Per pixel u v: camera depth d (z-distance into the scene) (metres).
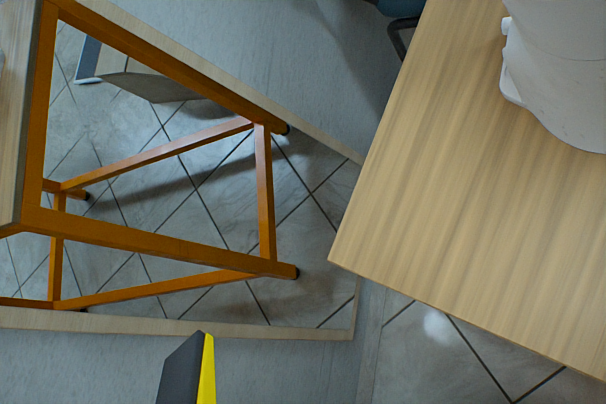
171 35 0.805
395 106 0.554
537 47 0.346
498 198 0.479
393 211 0.529
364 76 1.291
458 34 0.534
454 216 0.496
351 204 0.555
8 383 0.619
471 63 0.520
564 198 0.449
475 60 0.519
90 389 0.710
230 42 0.910
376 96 1.344
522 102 0.476
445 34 0.542
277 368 1.048
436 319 1.340
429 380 1.315
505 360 1.234
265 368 1.017
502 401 1.217
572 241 0.439
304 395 1.127
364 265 0.532
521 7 0.299
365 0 1.056
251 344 0.981
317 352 1.163
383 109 1.377
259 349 1.001
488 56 0.513
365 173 0.555
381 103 1.367
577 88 0.370
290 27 1.046
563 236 0.443
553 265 0.442
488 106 0.502
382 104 1.372
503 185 0.479
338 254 0.550
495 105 0.499
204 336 0.116
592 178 0.441
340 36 1.197
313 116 1.120
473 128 0.505
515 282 0.455
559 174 0.456
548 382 1.176
